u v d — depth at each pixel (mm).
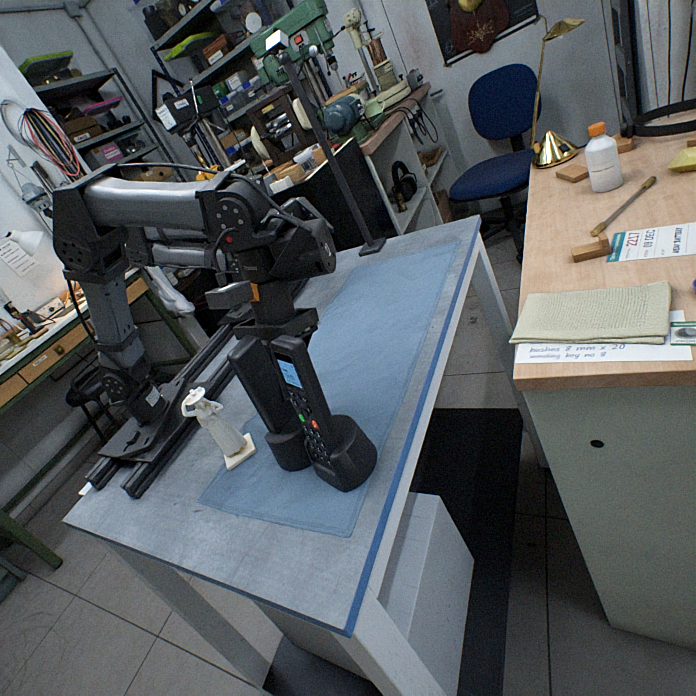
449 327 740
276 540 495
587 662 930
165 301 2644
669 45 1481
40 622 1782
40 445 2606
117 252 643
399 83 2262
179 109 1559
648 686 870
